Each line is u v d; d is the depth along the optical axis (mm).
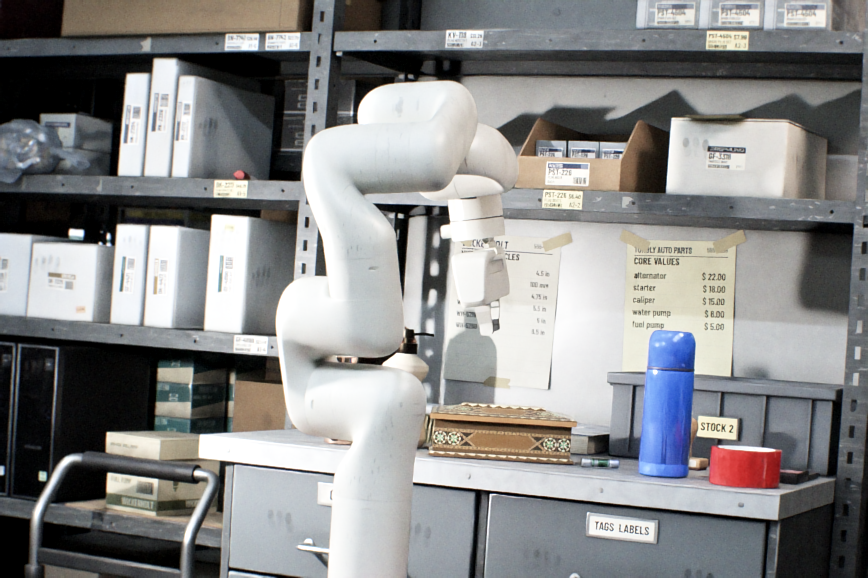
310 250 2857
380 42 2817
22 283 3119
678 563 2289
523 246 3040
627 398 2677
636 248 2959
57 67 3440
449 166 2054
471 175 2387
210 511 3106
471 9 3088
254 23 2893
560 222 3015
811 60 2802
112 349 3214
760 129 2604
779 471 2308
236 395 3283
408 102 2136
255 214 14642
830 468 2562
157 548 3561
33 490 3084
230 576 2558
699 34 2607
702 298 2911
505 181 2372
